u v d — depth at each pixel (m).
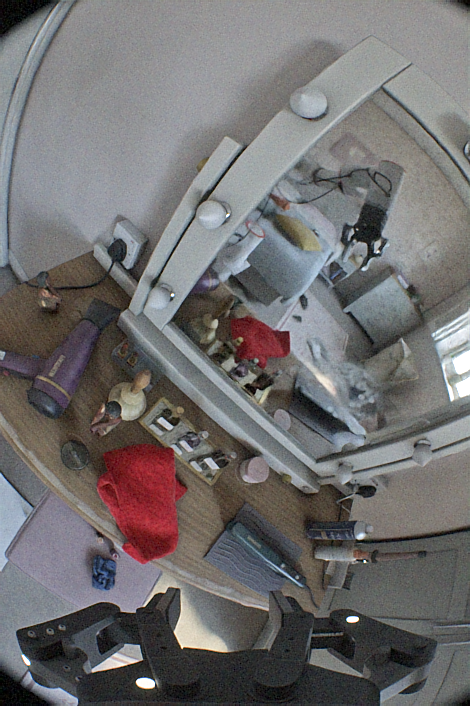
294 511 0.580
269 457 0.576
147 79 0.256
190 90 0.266
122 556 0.478
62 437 0.349
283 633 0.051
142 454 0.411
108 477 0.348
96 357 0.462
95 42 0.165
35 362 0.334
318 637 0.057
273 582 0.431
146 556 0.297
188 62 0.223
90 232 0.557
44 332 0.400
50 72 0.218
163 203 0.433
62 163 0.443
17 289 0.380
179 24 0.152
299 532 0.554
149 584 0.473
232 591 0.374
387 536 0.924
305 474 0.601
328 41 0.148
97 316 0.442
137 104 0.300
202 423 0.554
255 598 0.387
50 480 0.298
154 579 0.493
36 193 0.551
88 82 0.262
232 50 0.196
